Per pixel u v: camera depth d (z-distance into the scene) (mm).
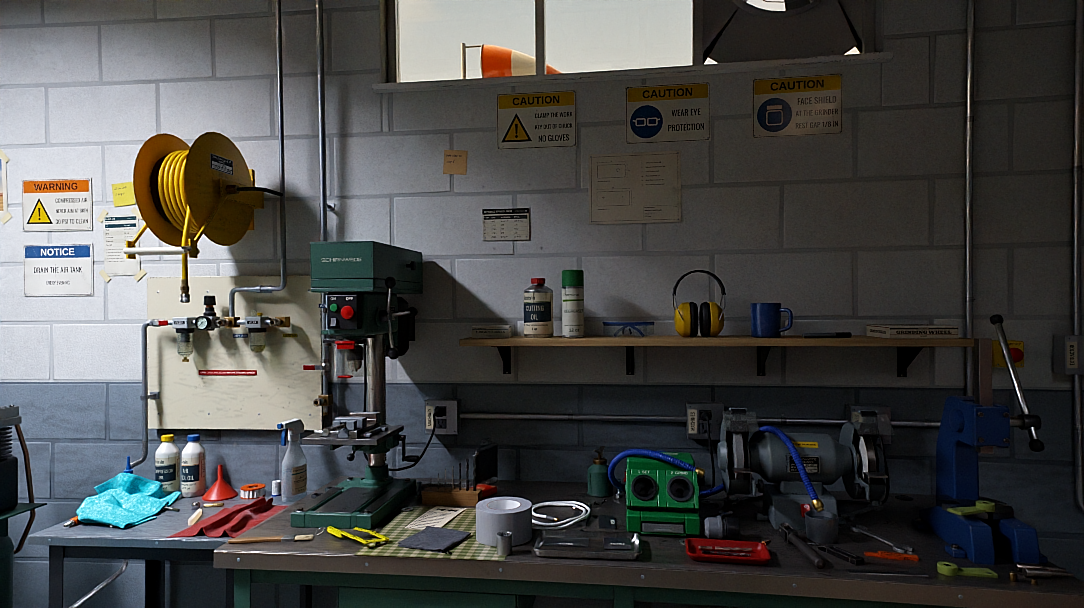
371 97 2184
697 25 2095
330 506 1741
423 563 1483
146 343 2217
